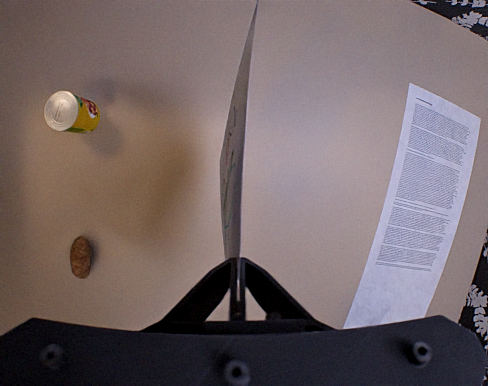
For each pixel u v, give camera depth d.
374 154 0.609
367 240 0.644
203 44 0.531
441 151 0.627
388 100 0.591
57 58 0.499
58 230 0.564
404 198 0.636
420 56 0.579
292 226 0.617
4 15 0.458
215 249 0.609
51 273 0.579
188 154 0.568
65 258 0.577
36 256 0.568
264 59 0.549
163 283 0.610
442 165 0.634
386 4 0.549
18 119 0.511
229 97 0.557
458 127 0.621
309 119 0.581
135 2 0.498
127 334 0.051
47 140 0.528
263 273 0.106
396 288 0.680
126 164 0.558
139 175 0.565
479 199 0.667
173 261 0.604
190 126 0.559
